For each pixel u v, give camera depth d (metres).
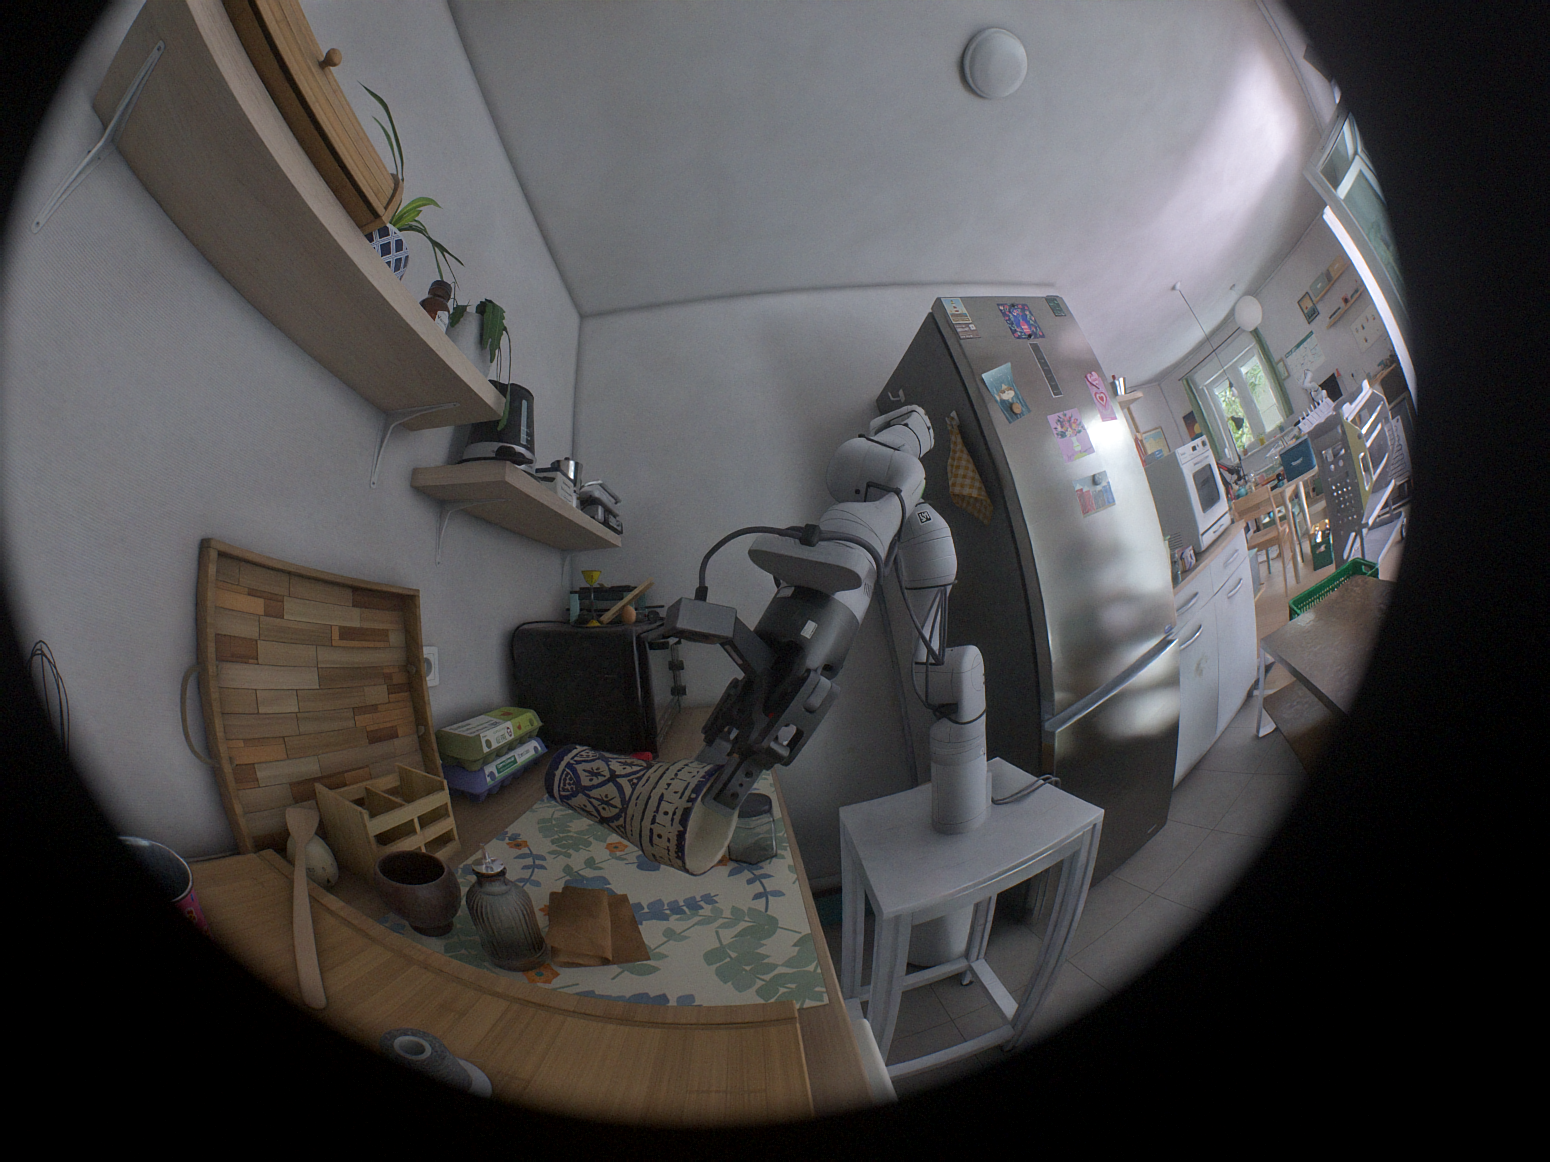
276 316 0.333
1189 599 0.565
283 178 0.196
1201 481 0.849
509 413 0.804
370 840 0.157
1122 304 2.002
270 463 0.331
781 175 1.329
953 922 0.276
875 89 0.990
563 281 1.714
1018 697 0.638
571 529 1.019
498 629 0.834
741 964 0.114
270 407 0.339
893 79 0.947
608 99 1.007
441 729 0.471
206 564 0.187
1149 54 0.443
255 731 0.162
